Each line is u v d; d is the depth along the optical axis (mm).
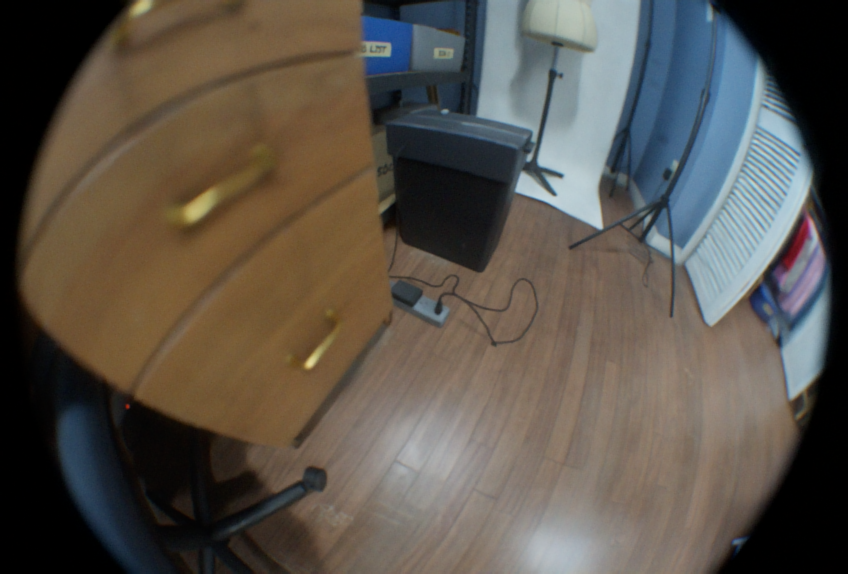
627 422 421
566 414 461
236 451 383
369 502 357
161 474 268
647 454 352
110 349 74
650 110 832
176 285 130
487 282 711
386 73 494
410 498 366
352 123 231
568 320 623
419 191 617
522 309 650
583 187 1188
